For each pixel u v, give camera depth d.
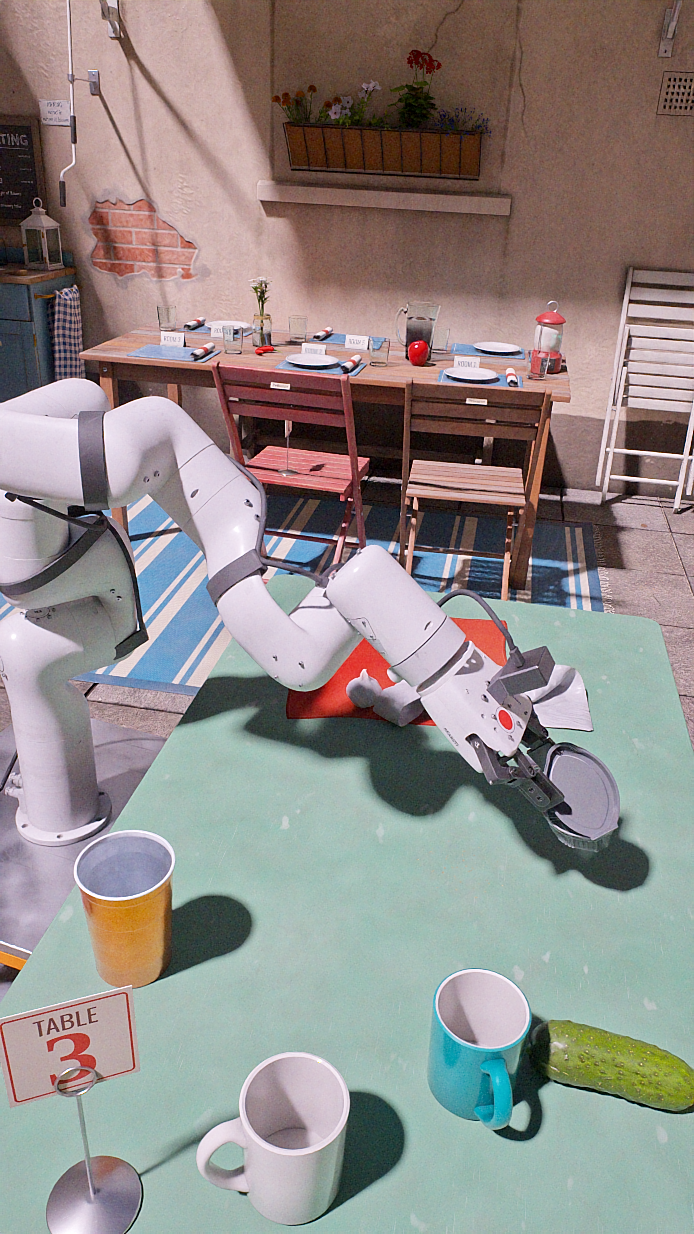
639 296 3.952
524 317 4.122
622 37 3.580
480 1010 0.780
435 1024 0.721
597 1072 0.748
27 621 1.066
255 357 3.280
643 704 1.321
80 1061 0.595
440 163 3.853
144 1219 0.660
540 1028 0.774
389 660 0.877
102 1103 0.738
